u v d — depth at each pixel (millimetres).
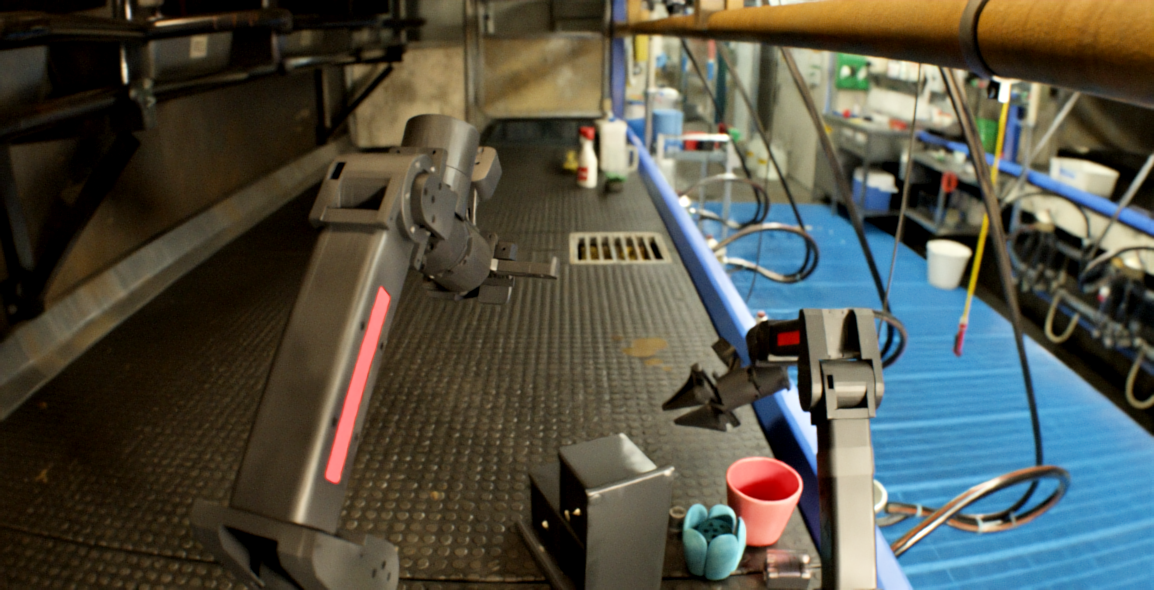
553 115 3821
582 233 2305
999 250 972
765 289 4167
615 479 726
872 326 720
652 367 1412
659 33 1903
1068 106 3013
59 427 1080
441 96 3763
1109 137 3990
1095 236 3090
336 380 357
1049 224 3804
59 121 875
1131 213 2784
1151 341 2894
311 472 333
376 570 373
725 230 3971
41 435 1046
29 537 794
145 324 1544
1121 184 3770
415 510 968
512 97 3788
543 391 1314
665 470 710
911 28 471
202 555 829
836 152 5708
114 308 1566
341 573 331
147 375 1300
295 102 3002
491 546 903
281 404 350
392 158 423
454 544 903
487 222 2419
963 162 4373
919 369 3166
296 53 2090
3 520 814
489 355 1452
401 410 1232
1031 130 3525
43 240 1334
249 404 1221
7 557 744
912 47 481
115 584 747
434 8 5610
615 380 1359
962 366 3192
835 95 6047
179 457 1040
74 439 1050
